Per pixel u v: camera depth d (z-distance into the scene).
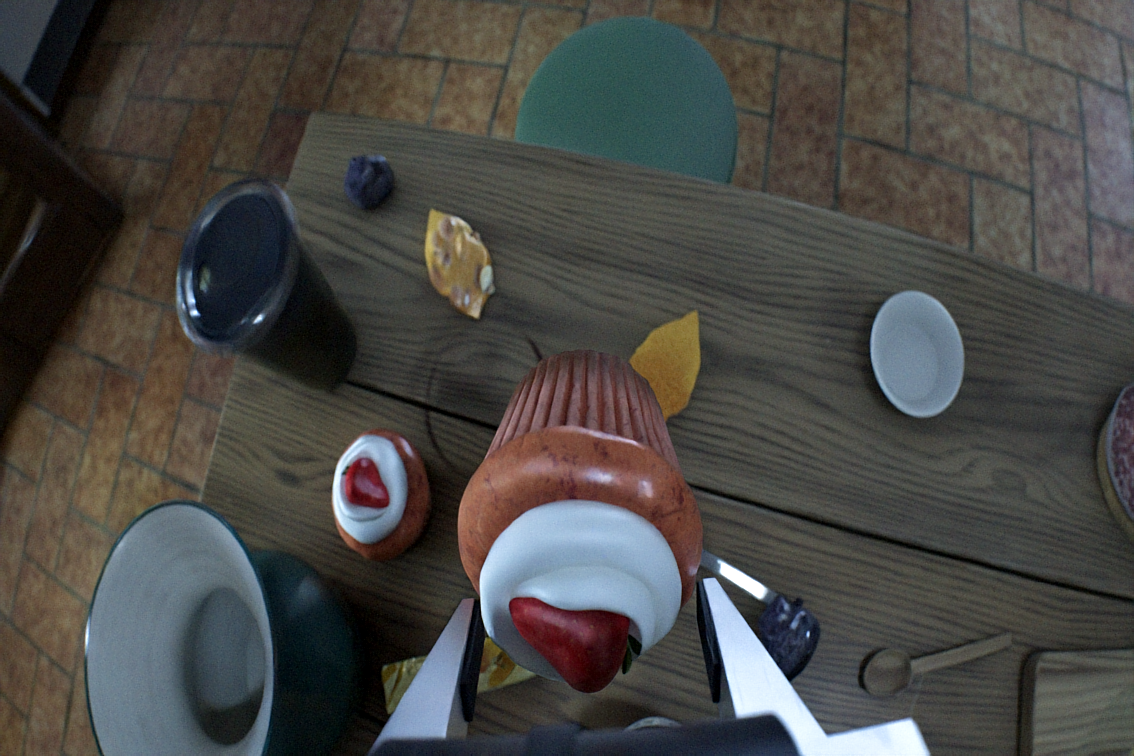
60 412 1.530
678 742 0.093
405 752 0.097
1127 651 0.375
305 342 0.466
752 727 0.094
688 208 0.534
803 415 0.481
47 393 1.555
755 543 0.465
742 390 0.493
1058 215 1.225
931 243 0.494
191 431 1.439
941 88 1.339
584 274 0.535
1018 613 0.418
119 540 0.364
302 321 0.451
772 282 0.508
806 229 0.514
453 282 0.545
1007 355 0.462
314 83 1.617
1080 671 0.379
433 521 0.508
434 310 0.549
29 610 1.410
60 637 1.377
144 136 1.701
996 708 0.405
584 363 0.214
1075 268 1.192
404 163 0.589
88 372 1.541
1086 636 0.402
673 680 0.453
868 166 1.322
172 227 1.595
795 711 0.150
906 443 0.462
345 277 0.571
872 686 0.424
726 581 0.463
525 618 0.181
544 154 0.567
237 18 1.740
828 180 1.330
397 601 0.497
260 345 0.427
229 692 0.472
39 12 1.611
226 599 0.473
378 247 0.573
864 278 0.497
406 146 0.593
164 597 0.386
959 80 1.336
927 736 0.411
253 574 0.349
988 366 0.463
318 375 0.510
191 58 1.740
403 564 0.503
